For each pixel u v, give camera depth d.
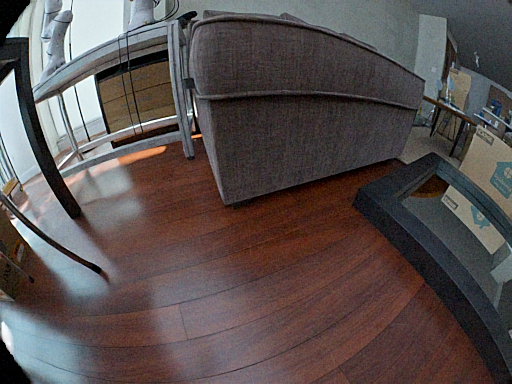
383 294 0.303
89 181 0.607
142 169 0.680
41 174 0.703
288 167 0.464
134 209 0.486
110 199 0.515
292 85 0.305
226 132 0.332
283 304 0.306
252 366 0.205
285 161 0.447
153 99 0.827
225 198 0.434
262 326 0.269
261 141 0.380
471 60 1.735
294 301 0.311
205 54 0.215
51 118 0.812
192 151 0.711
